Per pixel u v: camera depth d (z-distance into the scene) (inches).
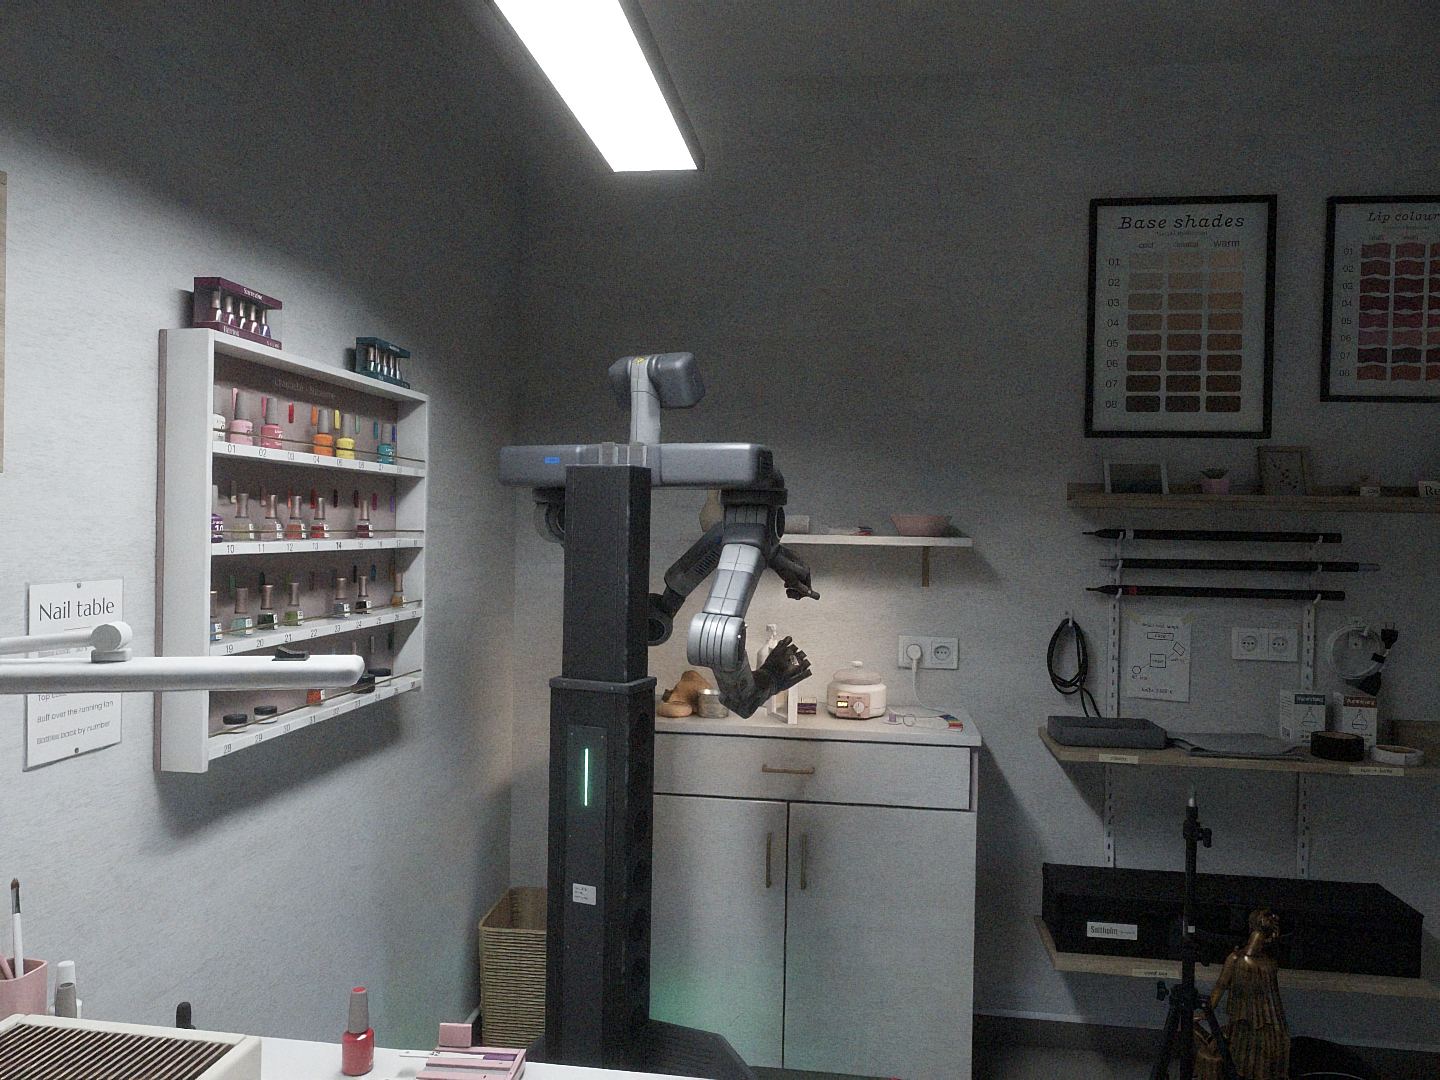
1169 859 101.68
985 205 103.69
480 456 100.26
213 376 58.43
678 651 108.37
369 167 76.99
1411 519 98.41
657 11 92.79
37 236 46.49
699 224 107.74
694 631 67.68
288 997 68.32
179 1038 35.76
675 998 93.86
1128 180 101.77
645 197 108.52
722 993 93.25
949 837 90.36
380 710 80.53
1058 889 93.85
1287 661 100.04
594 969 70.79
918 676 104.94
